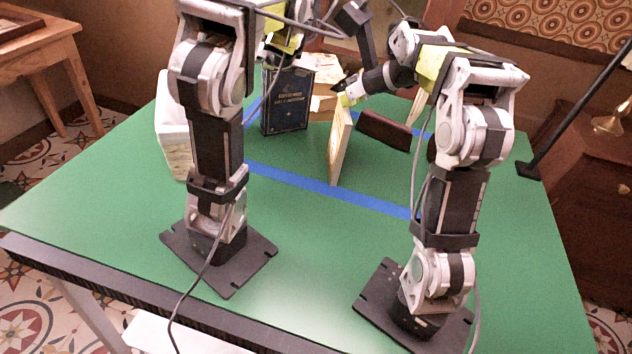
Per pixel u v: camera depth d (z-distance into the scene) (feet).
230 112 1.338
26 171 5.854
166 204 2.137
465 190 1.422
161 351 3.499
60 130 6.444
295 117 2.800
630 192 4.022
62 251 1.816
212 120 1.350
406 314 1.681
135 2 5.607
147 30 5.897
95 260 1.801
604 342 5.163
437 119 1.415
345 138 2.171
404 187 2.599
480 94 1.351
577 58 4.341
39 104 6.243
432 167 1.449
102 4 5.806
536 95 4.813
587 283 5.186
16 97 5.808
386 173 2.687
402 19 1.982
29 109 6.089
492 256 2.233
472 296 1.989
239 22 1.106
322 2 3.834
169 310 1.679
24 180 5.710
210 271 1.819
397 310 1.710
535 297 2.051
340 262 2.021
